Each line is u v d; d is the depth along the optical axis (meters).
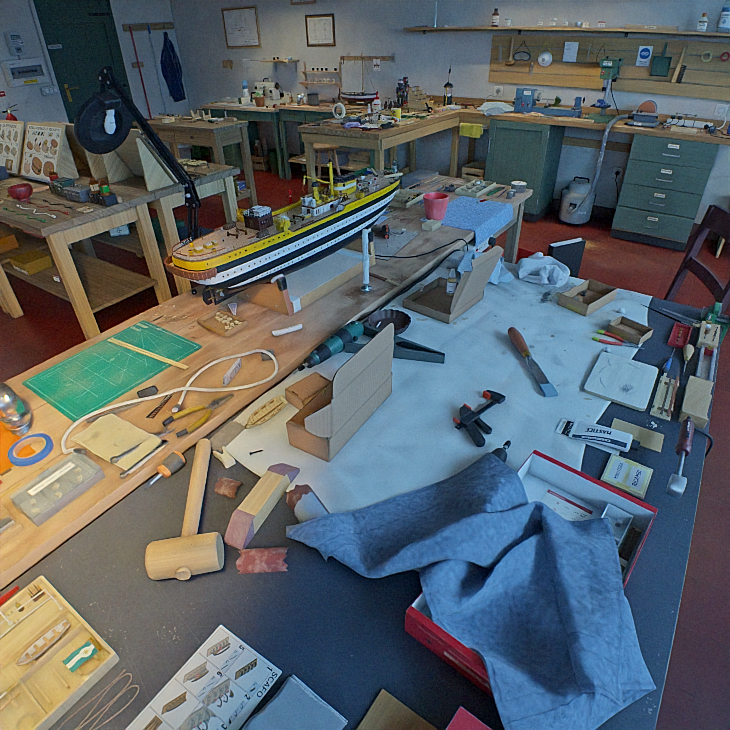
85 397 1.109
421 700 0.614
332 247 1.490
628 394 1.100
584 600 0.656
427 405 1.098
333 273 1.546
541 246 3.845
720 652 1.335
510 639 0.664
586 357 1.241
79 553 0.798
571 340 1.307
